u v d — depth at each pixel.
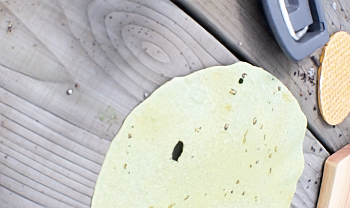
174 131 0.165
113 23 0.141
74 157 0.146
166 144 0.164
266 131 0.202
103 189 0.157
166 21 0.154
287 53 0.178
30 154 0.134
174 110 0.163
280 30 0.169
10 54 0.120
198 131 0.169
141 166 0.163
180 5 0.163
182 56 0.164
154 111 0.160
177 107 0.164
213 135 0.176
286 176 0.229
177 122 0.165
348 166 0.262
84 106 0.144
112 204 0.160
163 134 0.163
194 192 0.183
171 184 0.172
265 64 0.195
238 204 0.208
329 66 0.229
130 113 0.155
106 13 0.138
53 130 0.138
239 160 0.196
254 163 0.205
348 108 0.264
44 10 0.123
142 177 0.165
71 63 0.136
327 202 0.262
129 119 0.155
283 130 0.210
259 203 0.219
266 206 0.226
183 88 0.163
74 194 0.150
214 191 0.192
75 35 0.134
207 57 0.172
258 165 0.207
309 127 0.246
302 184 0.254
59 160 0.143
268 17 0.165
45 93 0.133
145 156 0.163
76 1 0.130
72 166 0.147
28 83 0.127
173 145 0.165
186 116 0.166
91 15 0.135
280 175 0.224
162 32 0.155
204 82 0.169
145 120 0.159
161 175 0.168
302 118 0.218
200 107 0.171
